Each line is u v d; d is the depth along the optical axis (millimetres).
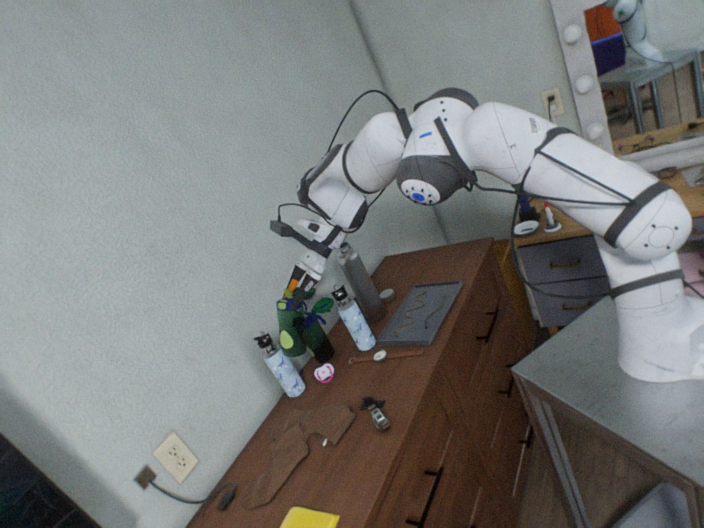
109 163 1045
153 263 1103
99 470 946
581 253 1685
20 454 749
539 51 1773
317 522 911
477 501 1314
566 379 915
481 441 1381
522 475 1635
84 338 956
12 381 844
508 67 1855
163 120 1172
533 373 969
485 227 2326
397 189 2110
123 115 1086
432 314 1384
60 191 953
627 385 839
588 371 907
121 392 1004
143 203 1101
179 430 1102
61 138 967
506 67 1859
